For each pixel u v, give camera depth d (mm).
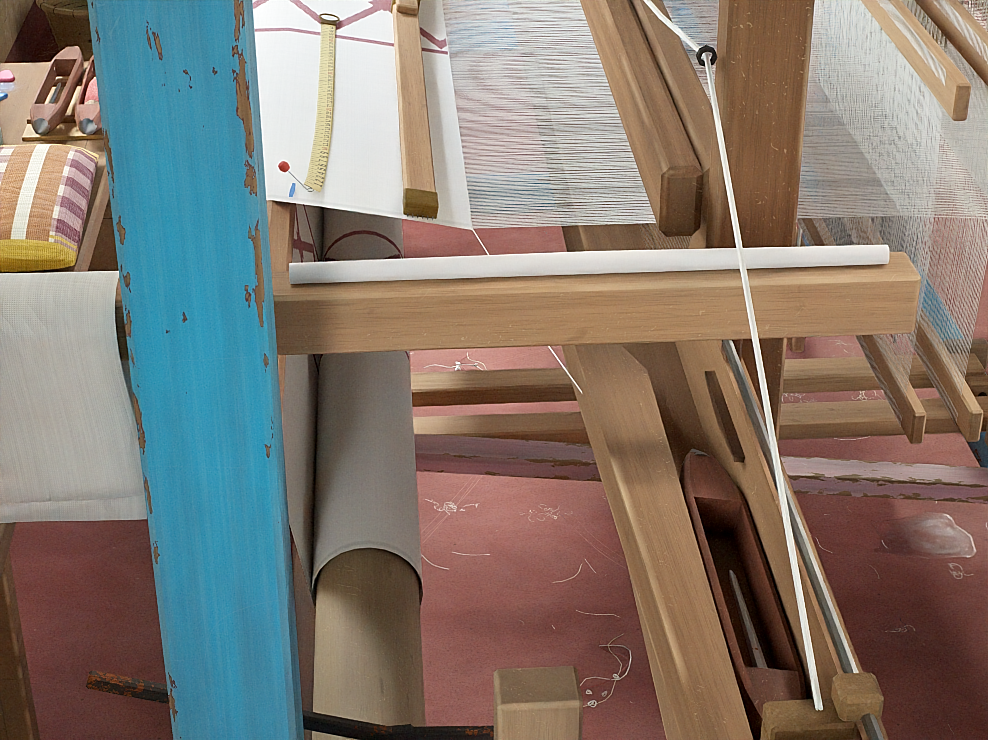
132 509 1307
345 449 1907
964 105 1426
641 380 1339
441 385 2485
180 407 1122
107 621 2453
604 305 1203
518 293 1194
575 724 1269
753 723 1031
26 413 1211
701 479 1234
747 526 1196
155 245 1066
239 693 1236
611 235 1644
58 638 2421
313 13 2005
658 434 1273
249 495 1157
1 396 1202
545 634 2425
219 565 1182
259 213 1074
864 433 2413
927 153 1511
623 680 2341
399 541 1773
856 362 2537
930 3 1642
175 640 1210
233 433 1133
